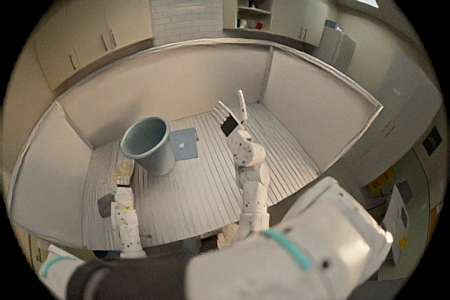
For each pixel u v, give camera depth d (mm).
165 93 833
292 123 929
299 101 789
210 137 927
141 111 850
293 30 998
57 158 387
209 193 680
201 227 571
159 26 831
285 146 898
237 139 410
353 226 74
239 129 460
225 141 907
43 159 256
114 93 643
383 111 832
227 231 891
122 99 706
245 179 403
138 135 665
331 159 630
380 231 53
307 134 813
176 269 56
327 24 934
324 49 1185
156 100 842
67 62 396
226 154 840
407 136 506
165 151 616
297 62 664
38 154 216
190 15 852
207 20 953
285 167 784
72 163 536
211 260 67
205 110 1096
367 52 879
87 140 743
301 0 651
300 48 1522
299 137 899
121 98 697
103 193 615
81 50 430
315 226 68
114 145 868
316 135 736
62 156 440
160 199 642
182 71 759
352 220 80
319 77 565
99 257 556
